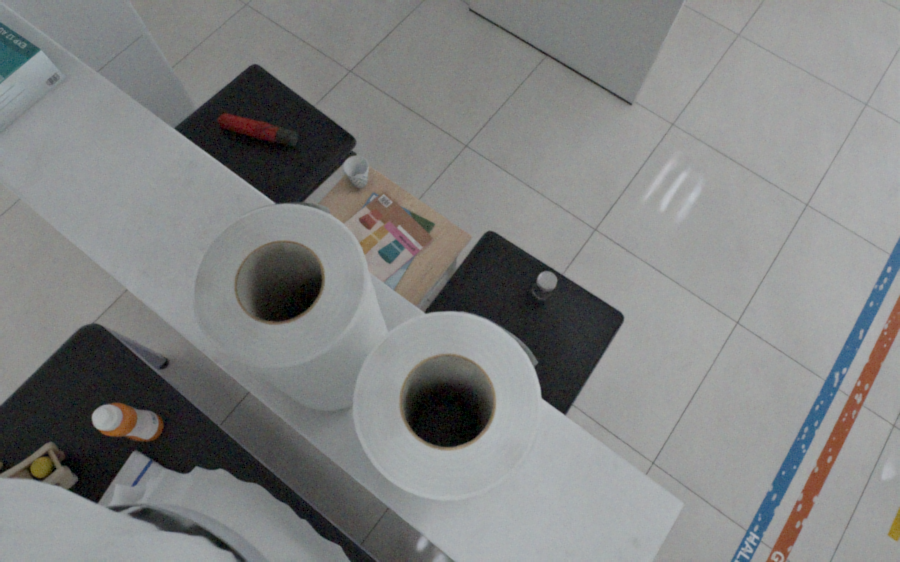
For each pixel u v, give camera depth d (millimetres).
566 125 2299
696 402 1922
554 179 2211
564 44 2308
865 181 2234
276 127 1630
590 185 2205
